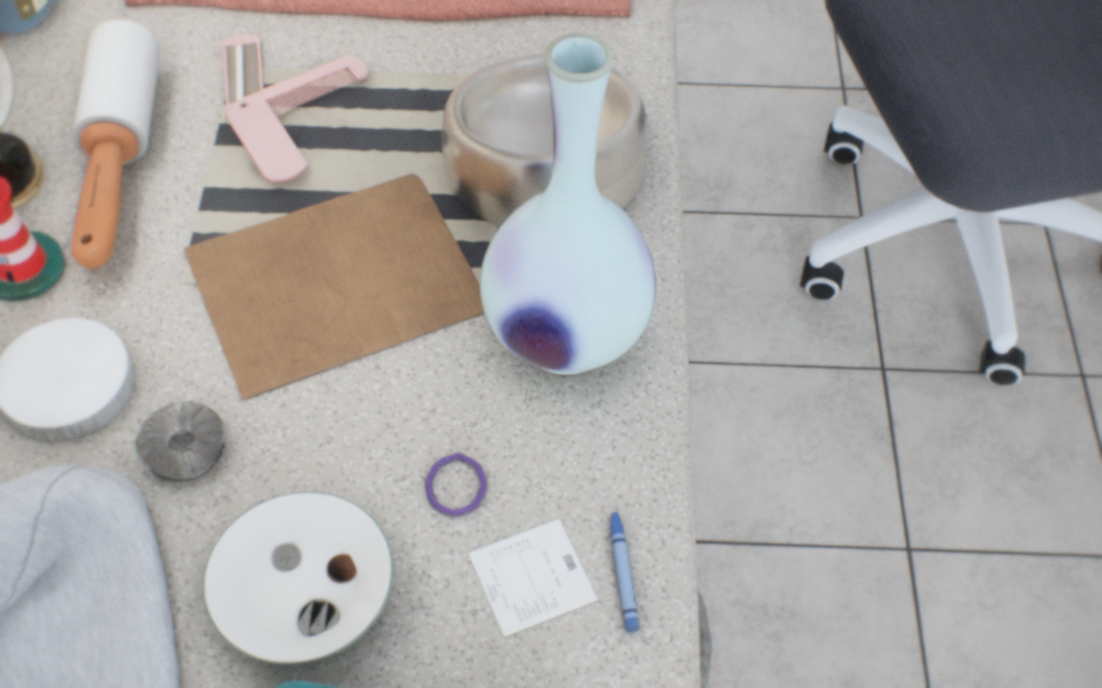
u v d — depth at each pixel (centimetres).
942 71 169.5
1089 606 176.1
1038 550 180.8
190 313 89.4
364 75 101.7
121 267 91.6
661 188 96.6
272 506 78.5
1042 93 167.2
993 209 164.9
